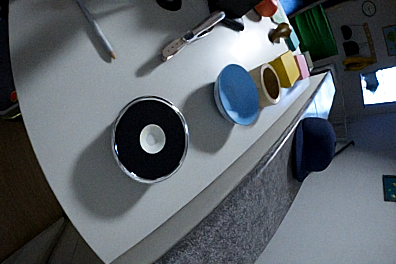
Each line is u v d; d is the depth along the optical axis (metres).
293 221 1.201
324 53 1.105
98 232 0.164
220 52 0.291
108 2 0.164
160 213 0.217
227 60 0.301
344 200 1.014
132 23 0.190
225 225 0.212
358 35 1.357
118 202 0.184
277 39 0.454
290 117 0.454
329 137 0.314
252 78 0.311
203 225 0.203
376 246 0.510
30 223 0.467
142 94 0.206
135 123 0.162
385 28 0.905
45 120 0.129
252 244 0.251
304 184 1.520
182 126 0.195
